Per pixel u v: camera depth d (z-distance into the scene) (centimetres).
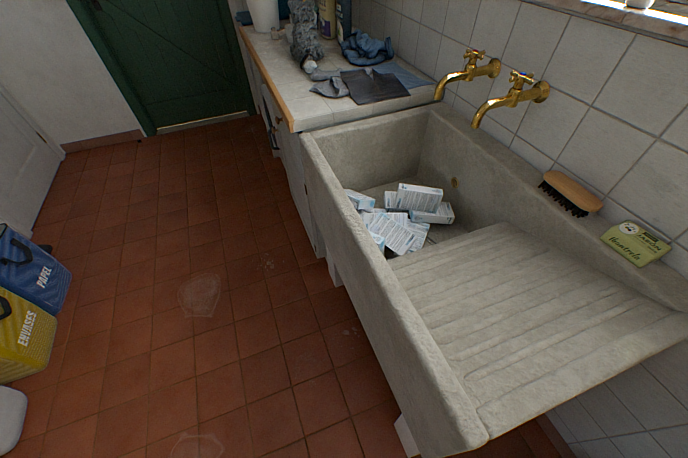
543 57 72.7
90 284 164.9
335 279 151.7
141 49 230.2
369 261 63.8
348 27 134.9
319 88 107.9
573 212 70.4
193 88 261.9
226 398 124.8
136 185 221.8
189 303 155.2
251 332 143.4
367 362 132.4
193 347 139.5
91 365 135.6
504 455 109.0
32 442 116.8
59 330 147.5
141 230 190.9
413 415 64.7
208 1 224.0
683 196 55.9
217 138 261.8
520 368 50.0
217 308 152.5
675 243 59.1
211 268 169.2
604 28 59.7
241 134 264.9
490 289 66.0
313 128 101.7
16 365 124.5
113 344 141.8
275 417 119.5
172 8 219.7
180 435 116.6
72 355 139.0
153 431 117.8
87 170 236.7
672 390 67.4
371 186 124.3
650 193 60.6
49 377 132.8
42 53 205.4
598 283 63.0
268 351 137.1
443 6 98.3
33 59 205.9
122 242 184.6
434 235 106.8
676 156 55.2
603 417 86.7
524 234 81.2
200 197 210.3
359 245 67.1
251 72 254.4
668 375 67.3
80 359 137.6
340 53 136.2
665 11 53.2
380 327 69.5
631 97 58.9
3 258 128.4
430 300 65.8
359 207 106.5
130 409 123.2
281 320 146.9
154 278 166.3
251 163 235.2
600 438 89.9
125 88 235.5
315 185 95.7
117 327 147.5
